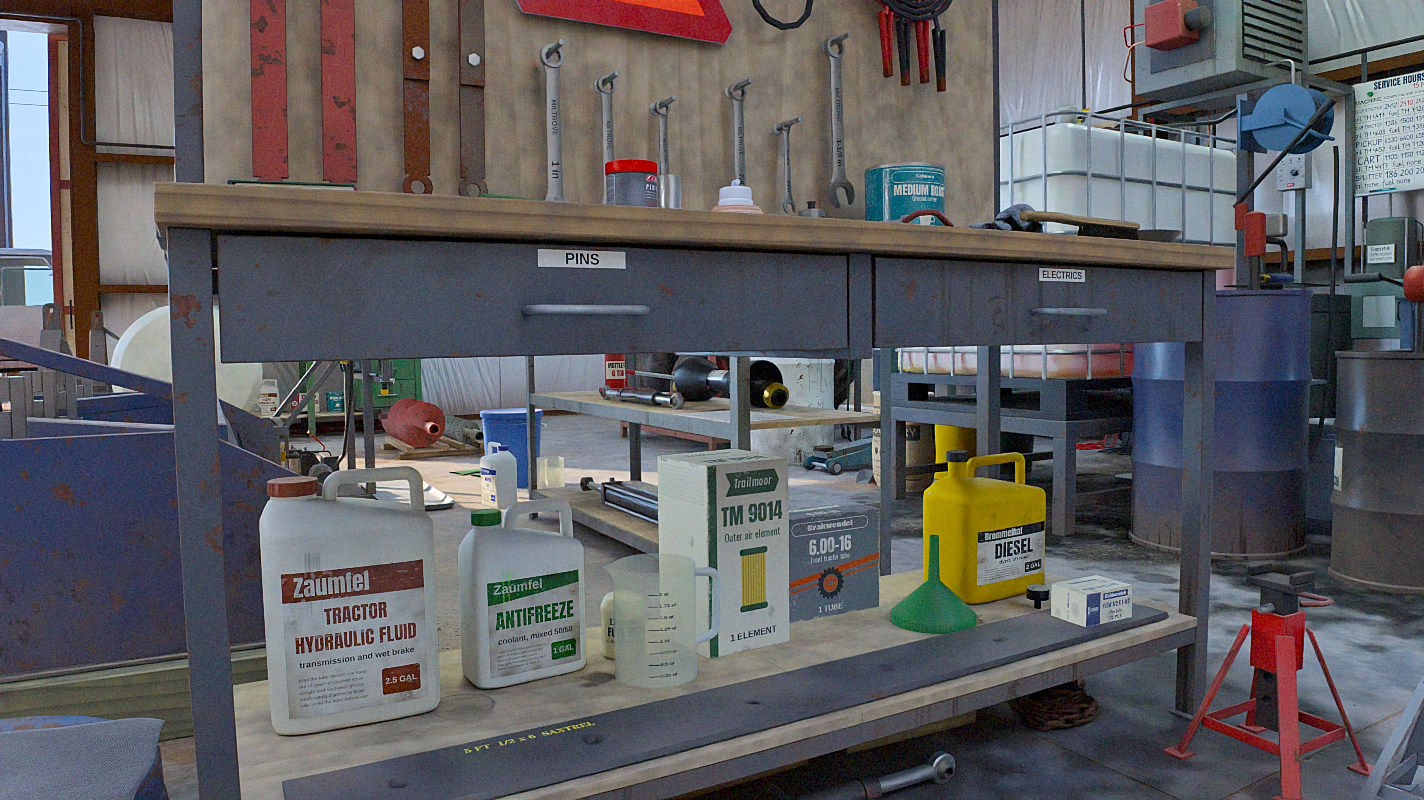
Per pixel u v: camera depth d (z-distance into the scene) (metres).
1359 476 2.603
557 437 7.018
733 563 1.587
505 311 1.056
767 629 1.631
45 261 10.018
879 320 1.321
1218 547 2.980
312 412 7.160
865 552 1.836
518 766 1.148
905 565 2.994
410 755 1.178
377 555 1.294
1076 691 1.758
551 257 1.079
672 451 6.074
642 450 6.148
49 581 1.642
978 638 1.613
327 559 1.263
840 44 1.873
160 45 7.253
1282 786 1.418
